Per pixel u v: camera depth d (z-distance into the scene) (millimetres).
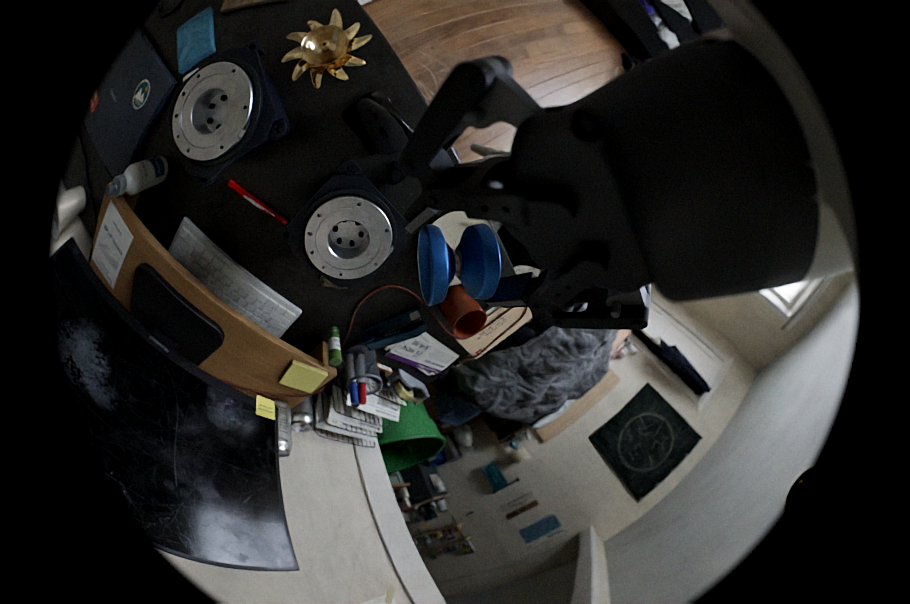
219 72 88
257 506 140
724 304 1825
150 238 140
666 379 2266
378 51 232
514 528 1935
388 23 598
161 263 161
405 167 93
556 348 1520
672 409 1959
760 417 687
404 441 1250
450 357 671
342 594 124
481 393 1569
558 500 1998
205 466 118
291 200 301
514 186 77
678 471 1392
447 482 2790
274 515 149
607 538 1282
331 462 456
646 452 1825
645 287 96
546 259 98
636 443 1986
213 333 240
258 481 176
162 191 166
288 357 341
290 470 336
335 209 223
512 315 667
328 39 174
